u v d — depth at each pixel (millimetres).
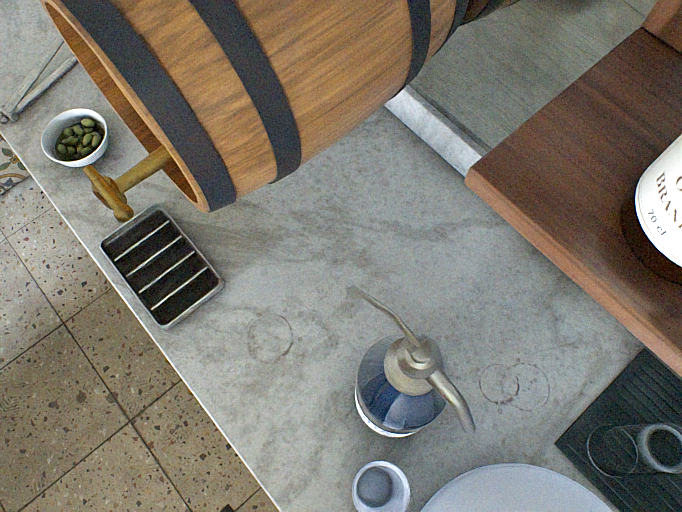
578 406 648
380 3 434
